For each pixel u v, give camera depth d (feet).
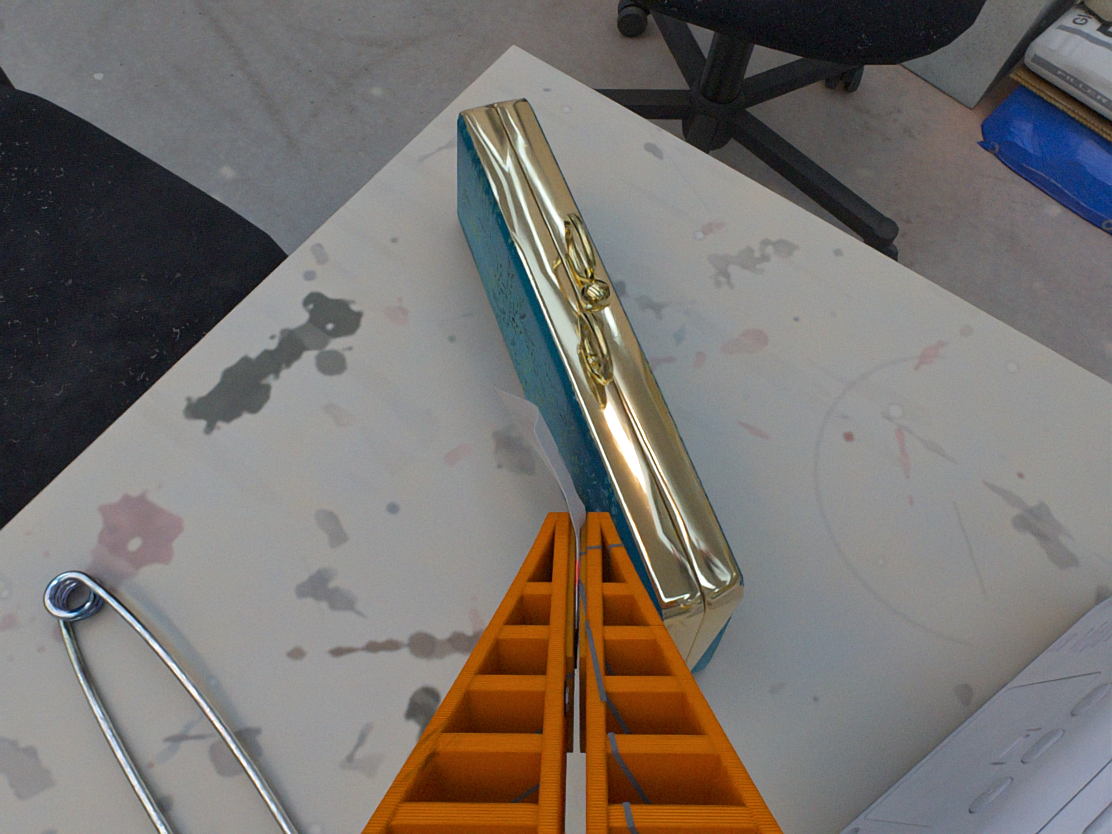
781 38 2.413
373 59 4.169
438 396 0.824
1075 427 0.861
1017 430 0.855
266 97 4.017
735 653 0.739
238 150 3.871
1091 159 3.876
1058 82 3.819
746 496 0.803
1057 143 3.955
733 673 0.732
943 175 4.115
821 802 0.693
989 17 3.920
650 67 4.282
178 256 1.804
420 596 0.741
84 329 1.707
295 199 3.777
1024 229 4.007
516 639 0.382
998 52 4.004
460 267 0.890
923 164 4.136
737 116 3.612
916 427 0.848
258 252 1.833
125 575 0.730
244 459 0.783
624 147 0.976
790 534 0.790
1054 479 0.834
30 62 4.005
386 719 0.696
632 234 0.924
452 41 4.260
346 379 0.825
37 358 1.672
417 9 4.339
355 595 0.737
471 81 4.154
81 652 0.701
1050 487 0.830
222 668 0.704
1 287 1.738
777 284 0.910
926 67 4.318
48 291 1.741
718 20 2.426
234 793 0.665
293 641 0.717
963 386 0.872
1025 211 4.055
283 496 0.770
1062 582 0.789
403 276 0.880
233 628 0.718
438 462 0.795
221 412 0.801
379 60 4.169
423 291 0.874
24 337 1.689
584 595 0.413
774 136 3.604
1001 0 3.829
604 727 0.333
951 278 3.853
